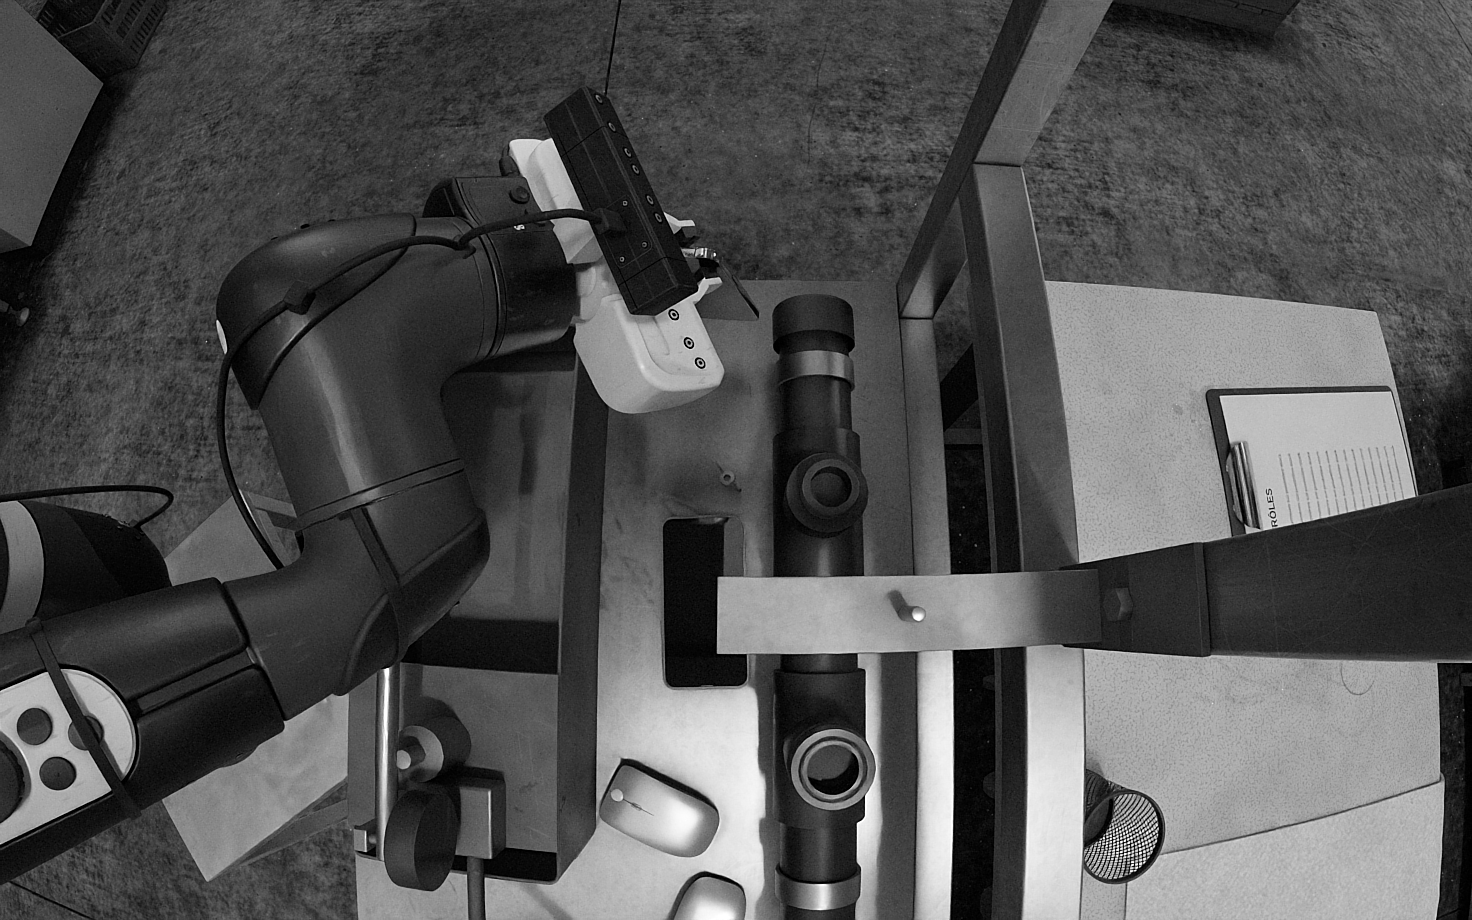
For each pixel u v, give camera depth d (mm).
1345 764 534
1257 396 634
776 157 1766
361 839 369
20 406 1642
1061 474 378
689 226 470
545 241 342
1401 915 476
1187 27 1934
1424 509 111
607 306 383
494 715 465
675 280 308
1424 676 551
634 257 312
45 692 156
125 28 1919
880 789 571
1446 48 2005
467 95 1859
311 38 1979
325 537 257
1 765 134
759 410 663
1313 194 1749
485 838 415
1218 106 1835
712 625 600
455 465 298
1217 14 1902
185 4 2115
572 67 1874
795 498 489
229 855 645
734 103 1819
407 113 1851
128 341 1683
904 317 692
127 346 1679
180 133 1898
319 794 669
